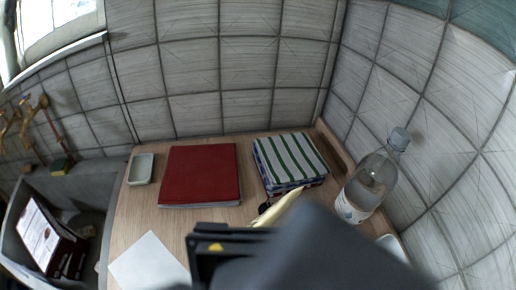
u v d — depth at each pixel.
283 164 0.460
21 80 0.219
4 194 0.423
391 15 0.274
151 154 0.511
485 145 0.140
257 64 0.479
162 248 0.332
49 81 0.303
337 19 0.423
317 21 0.422
